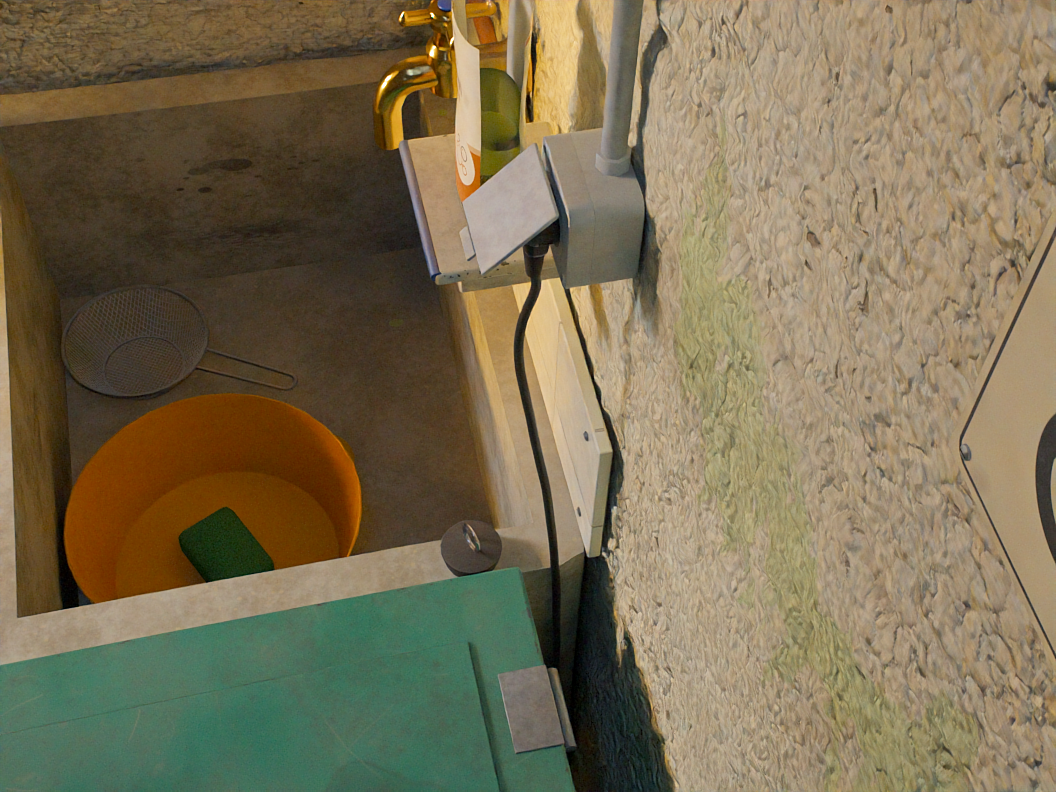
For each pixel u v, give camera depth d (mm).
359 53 1574
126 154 1530
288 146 1565
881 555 621
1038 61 436
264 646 1121
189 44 1521
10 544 1216
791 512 723
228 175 1580
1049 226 436
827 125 595
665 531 994
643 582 1078
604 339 1078
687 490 918
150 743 1075
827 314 632
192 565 1488
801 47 617
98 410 1593
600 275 932
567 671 1389
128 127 1503
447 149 1109
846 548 655
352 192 1637
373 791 1057
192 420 1498
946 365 526
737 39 696
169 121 1507
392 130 1203
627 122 874
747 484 798
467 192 1041
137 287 1624
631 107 868
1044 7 431
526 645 1125
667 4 796
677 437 921
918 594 588
